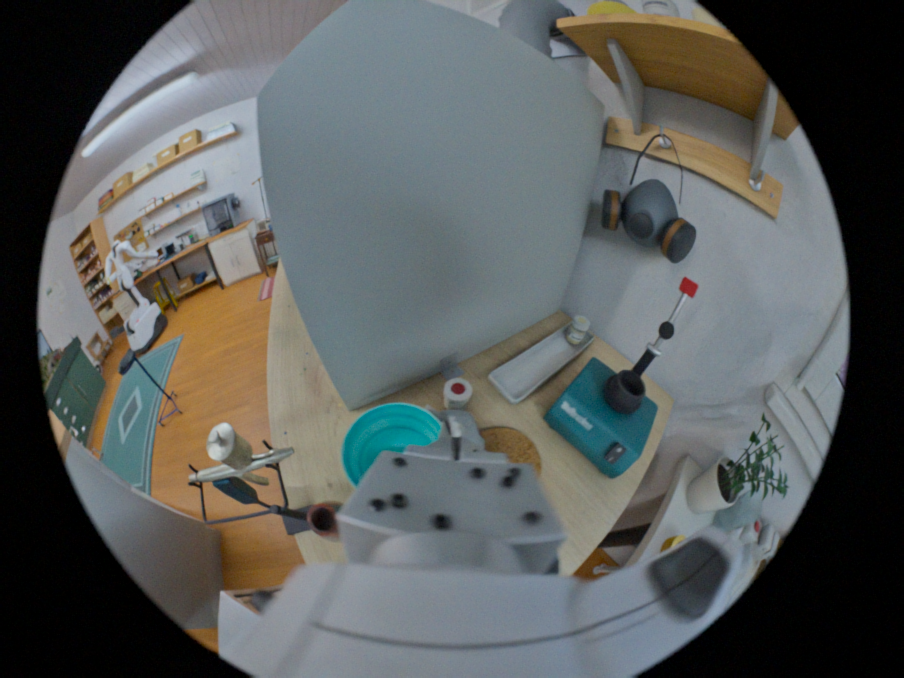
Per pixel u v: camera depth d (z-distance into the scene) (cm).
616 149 26.2
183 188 139.5
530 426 27.1
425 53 9.5
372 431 22.0
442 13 6.8
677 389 28.7
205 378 112.5
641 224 23.7
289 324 41.8
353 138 12.0
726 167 9.6
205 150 134.2
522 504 6.6
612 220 27.8
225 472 11.6
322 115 9.8
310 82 7.7
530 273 33.4
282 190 11.5
